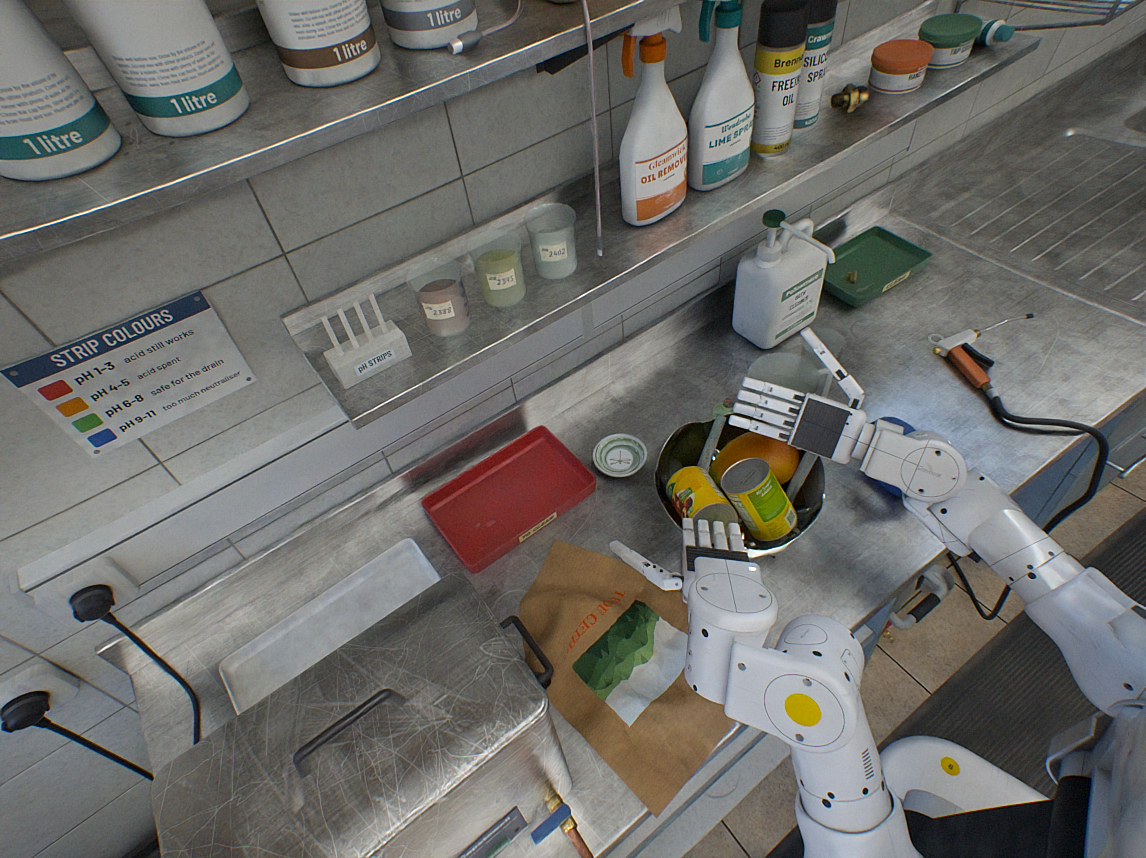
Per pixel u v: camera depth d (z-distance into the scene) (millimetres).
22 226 516
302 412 1009
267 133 585
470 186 961
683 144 956
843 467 1199
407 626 766
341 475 1123
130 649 1054
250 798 671
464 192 960
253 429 978
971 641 1863
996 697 1768
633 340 1351
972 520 925
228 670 1061
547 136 989
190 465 953
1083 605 847
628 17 699
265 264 856
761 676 621
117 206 534
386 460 1164
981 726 1729
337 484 1130
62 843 1236
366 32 629
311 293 912
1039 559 881
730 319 1474
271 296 883
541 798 843
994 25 1214
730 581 696
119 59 550
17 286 728
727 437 1201
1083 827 841
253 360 918
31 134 534
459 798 693
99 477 890
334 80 629
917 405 1272
